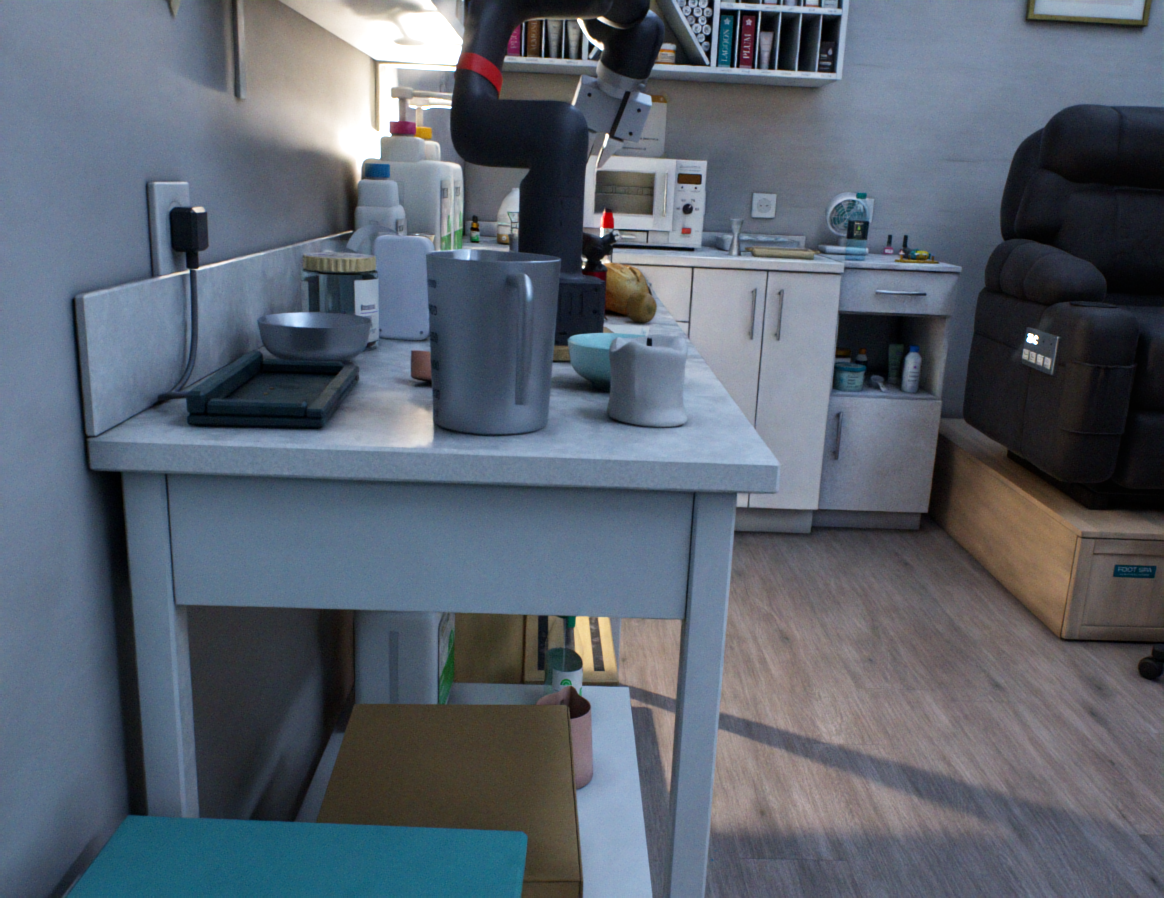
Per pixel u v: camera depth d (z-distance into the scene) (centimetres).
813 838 185.4
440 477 83.1
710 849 180.9
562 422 93.7
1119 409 261.5
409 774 122.1
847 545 339.7
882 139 367.1
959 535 346.1
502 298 84.2
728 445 88.3
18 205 70.7
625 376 93.1
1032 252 293.1
